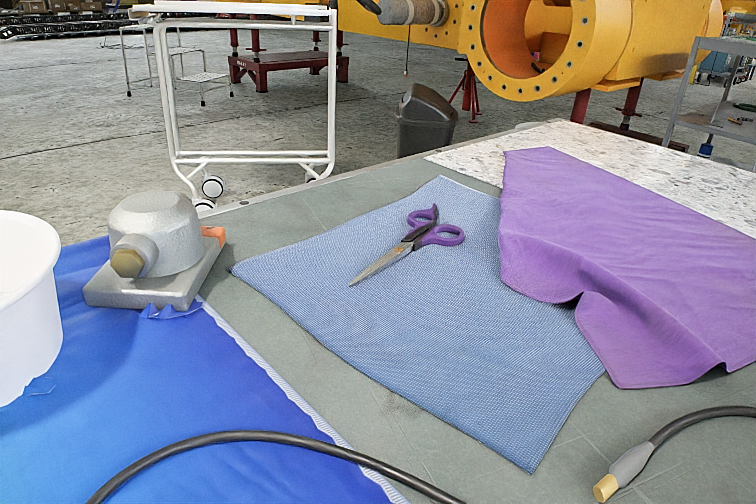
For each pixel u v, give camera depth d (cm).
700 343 30.3
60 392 26.2
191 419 25.4
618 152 72.2
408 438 25.4
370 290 37.0
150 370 28.3
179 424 25.1
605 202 52.7
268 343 31.3
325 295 36.1
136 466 22.2
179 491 21.8
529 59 252.3
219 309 34.1
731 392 29.4
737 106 269.5
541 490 23.0
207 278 37.3
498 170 61.8
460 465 24.1
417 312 35.0
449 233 46.0
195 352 29.9
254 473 22.9
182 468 22.8
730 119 235.3
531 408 27.4
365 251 42.2
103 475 22.2
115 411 25.5
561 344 32.6
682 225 50.1
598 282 37.0
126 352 29.5
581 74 208.1
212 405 26.4
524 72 237.8
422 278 38.9
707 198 57.9
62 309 32.7
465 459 24.4
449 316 34.7
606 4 194.2
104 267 34.6
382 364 30.0
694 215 52.7
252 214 47.4
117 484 21.4
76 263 37.7
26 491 21.1
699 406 28.2
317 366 29.7
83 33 790.7
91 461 22.7
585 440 25.8
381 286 37.6
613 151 72.5
